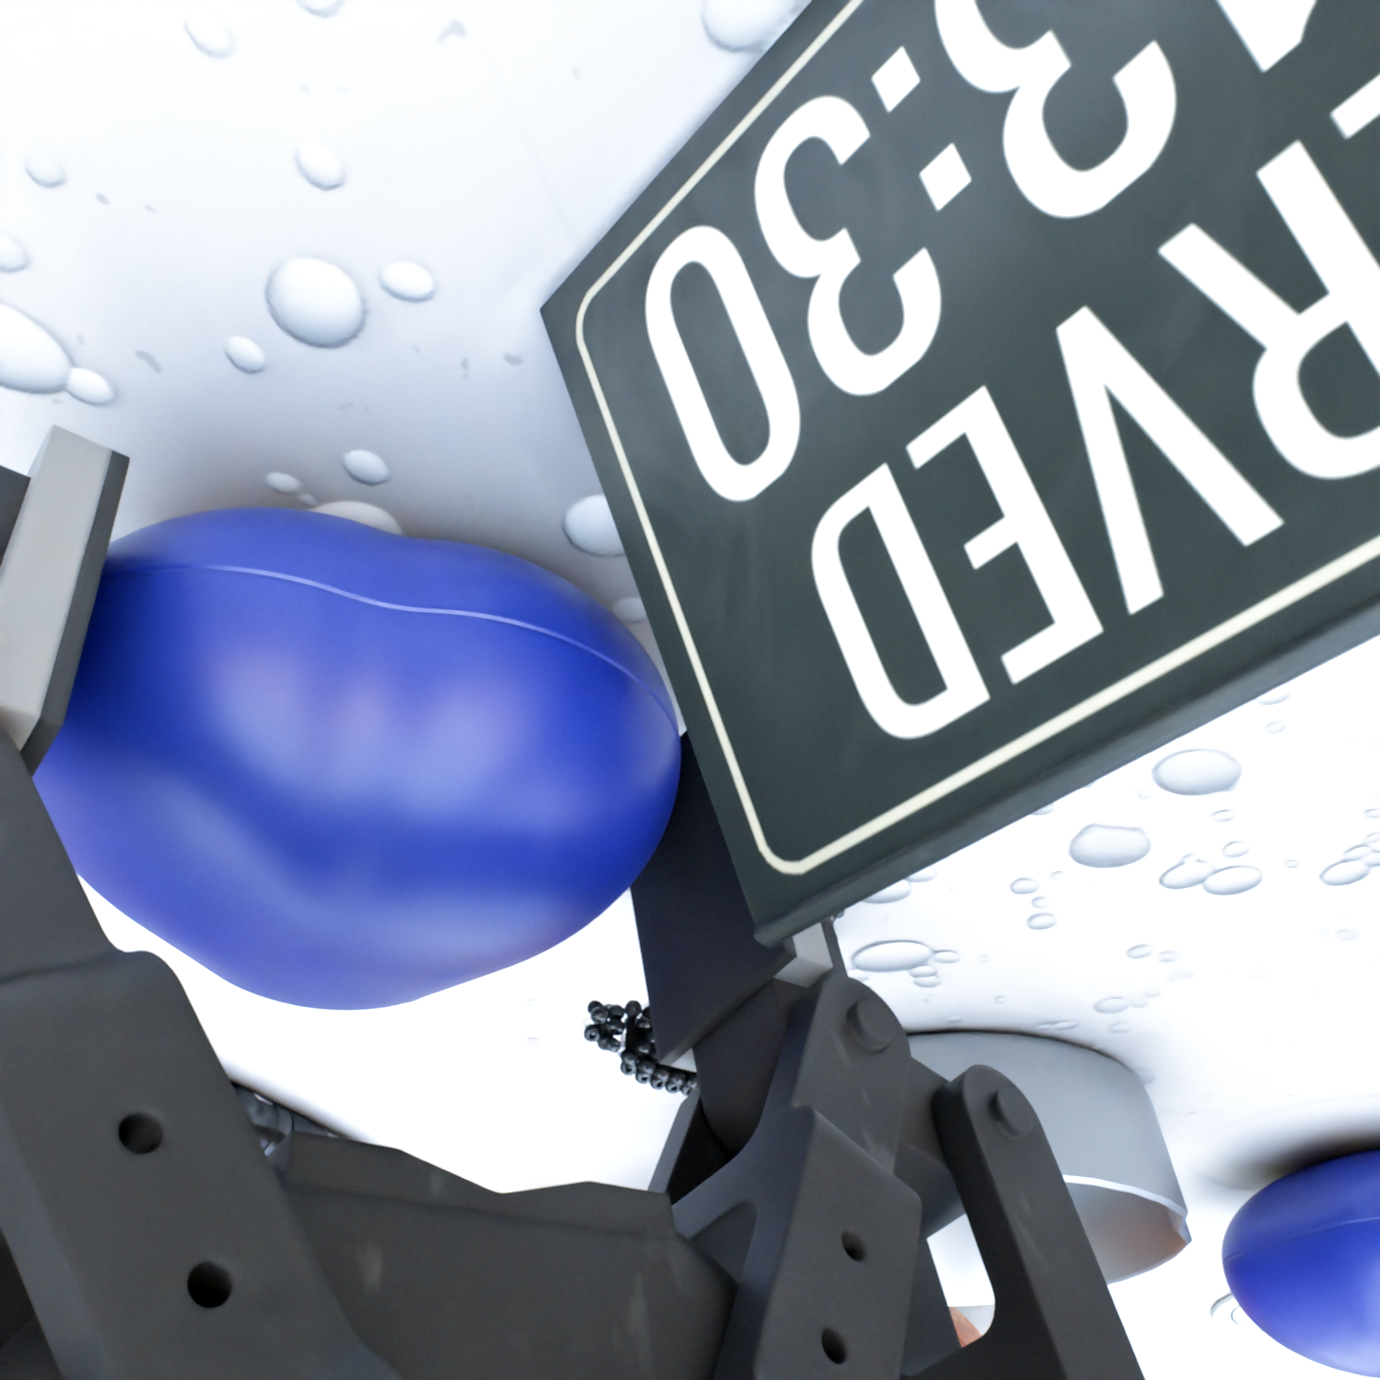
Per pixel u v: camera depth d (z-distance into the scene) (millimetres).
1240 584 76
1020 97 87
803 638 99
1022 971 237
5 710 90
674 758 140
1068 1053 256
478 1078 279
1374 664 167
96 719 116
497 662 123
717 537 106
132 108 109
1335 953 231
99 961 77
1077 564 84
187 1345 64
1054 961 234
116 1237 66
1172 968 236
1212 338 78
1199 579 78
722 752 105
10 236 119
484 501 145
